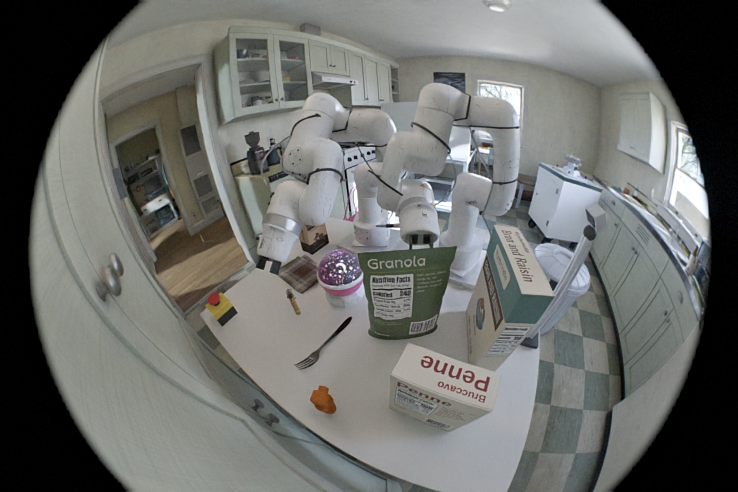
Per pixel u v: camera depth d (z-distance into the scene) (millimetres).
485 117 307
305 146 345
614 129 1181
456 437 258
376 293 376
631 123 605
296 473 193
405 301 379
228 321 507
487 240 2056
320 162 340
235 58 855
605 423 345
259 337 468
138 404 59
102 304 81
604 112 1313
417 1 922
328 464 365
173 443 62
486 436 244
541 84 1919
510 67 2056
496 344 282
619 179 1328
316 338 469
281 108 1403
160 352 171
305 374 391
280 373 390
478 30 1302
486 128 326
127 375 71
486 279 365
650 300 436
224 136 1337
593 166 2063
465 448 235
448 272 364
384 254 343
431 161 368
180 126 1902
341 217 2143
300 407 328
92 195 117
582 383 677
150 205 2835
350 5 1020
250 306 556
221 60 854
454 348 418
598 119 1533
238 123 1397
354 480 322
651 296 433
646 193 751
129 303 157
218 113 1196
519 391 300
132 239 861
